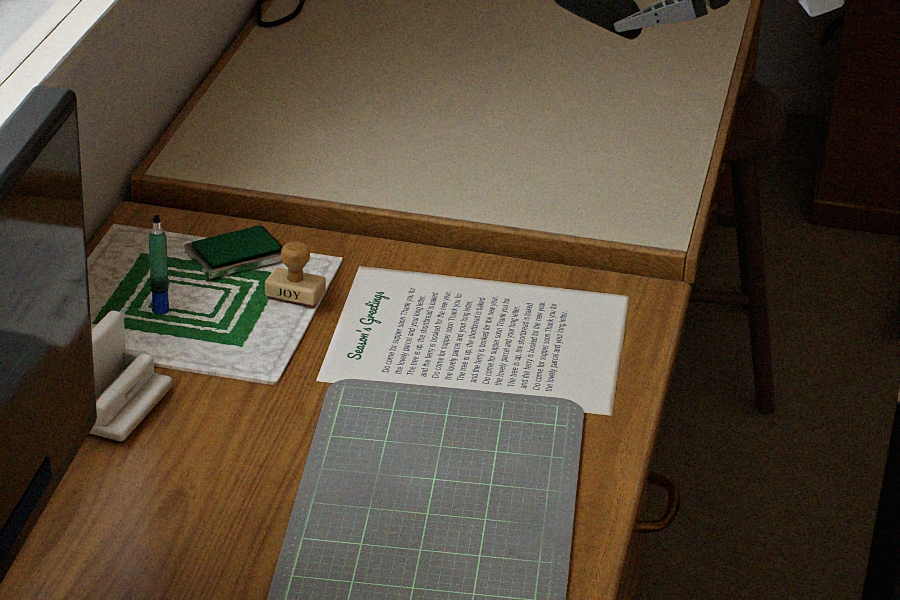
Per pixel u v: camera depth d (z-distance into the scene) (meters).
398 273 2.132
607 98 2.474
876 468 3.152
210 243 2.134
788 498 3.080
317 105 2.431
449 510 1.793
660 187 2.289
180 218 2.214
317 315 2.059
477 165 2.318
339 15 2.651
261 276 2.110
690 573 2.923
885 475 2.007
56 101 1.539
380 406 1.923
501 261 2.161
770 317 3.510
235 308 2.057
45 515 1.772
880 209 3.744
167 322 2.031
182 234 2.177
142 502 1.793
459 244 2.216
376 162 2.316
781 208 3.835
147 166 2.289
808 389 3.328
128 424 1.864
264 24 2.608
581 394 1.957
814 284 3.607
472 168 2.312
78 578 1.703
